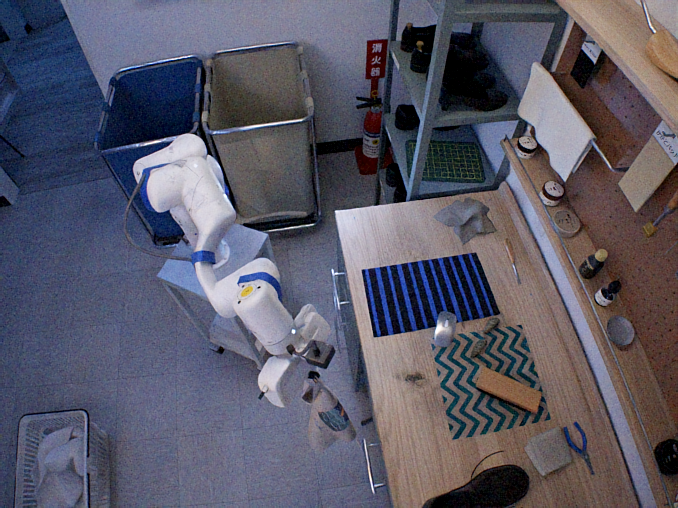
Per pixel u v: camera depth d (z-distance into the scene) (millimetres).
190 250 1456
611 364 899
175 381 1975
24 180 2723
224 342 1864
